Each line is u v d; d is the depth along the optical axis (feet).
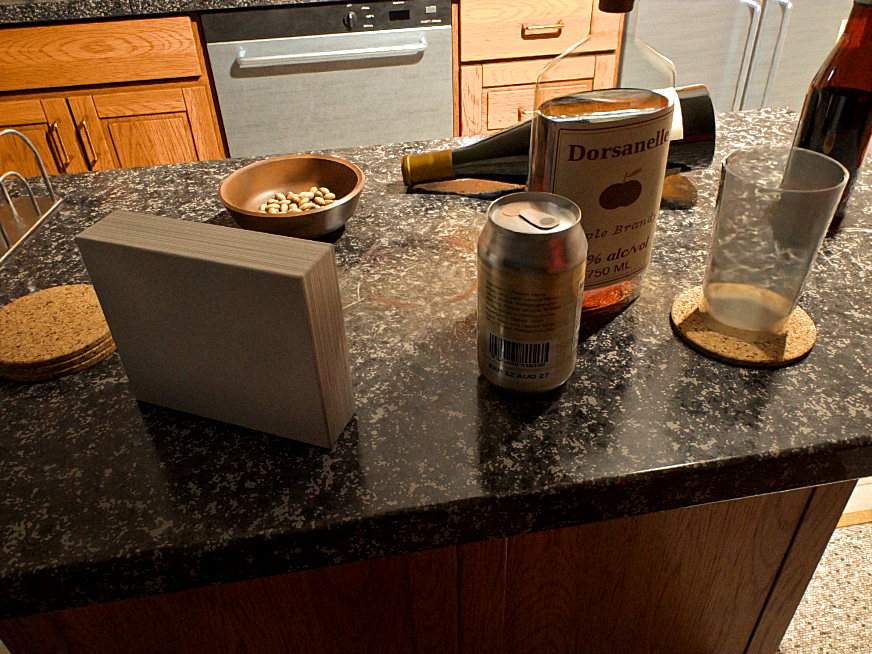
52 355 1.592
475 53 5.943
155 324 1.371
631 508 1.380
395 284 1.901
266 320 1.256
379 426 1.460
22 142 5.736
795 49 6.446
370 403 1.518
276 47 5.636
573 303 1.384
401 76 5.938
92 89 5.653
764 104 6.545
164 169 2.581
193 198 2.375
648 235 1.686
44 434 1.470
